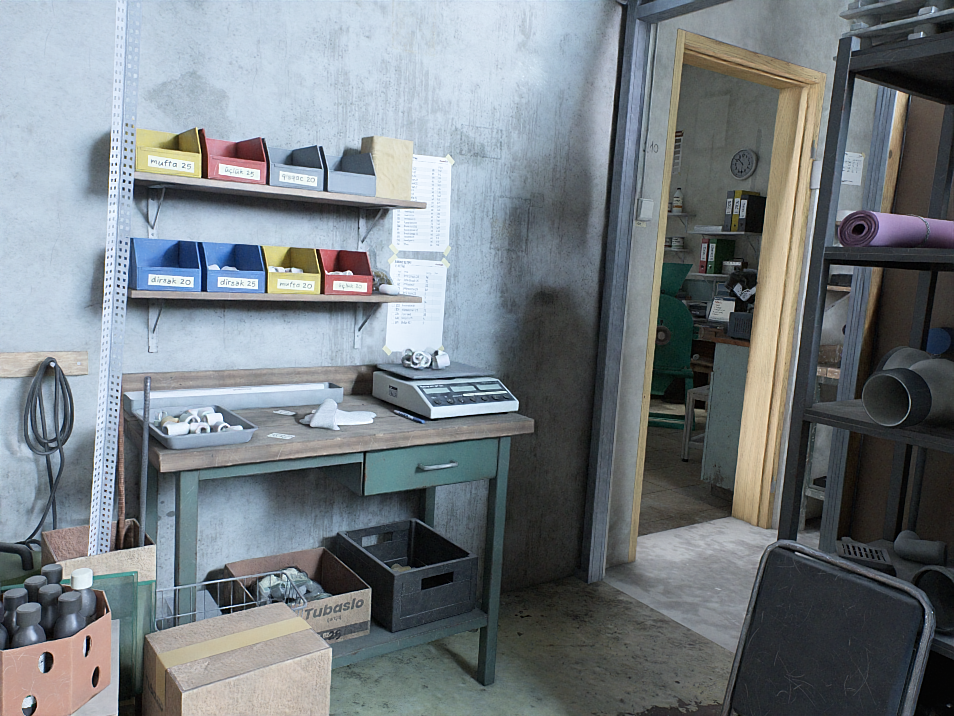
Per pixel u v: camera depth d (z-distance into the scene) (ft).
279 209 7.142
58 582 3.621
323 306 7.528
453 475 6.811
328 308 7.561
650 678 7.727
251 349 7.187
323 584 7.643
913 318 6.340
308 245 7.351
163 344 6.741
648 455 16.669
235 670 3.865
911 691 4.791
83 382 6.432
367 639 6.707
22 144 5.960
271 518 7.550
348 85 7.346
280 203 7.140
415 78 7.731
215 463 5.456
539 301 9.061
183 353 6.847
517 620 8.756
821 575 5.294
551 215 8.971
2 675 3.141
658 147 9.786
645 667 7.928
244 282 6.316
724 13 10.093
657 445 17.648
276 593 7.094
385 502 8.264
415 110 7.782
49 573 3.575
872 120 12.345
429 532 7.887
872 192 6.729
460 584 7.178
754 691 5.456
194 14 6.504
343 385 7.667
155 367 6.732
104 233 6.357
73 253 6.254
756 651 5.510
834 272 12.403
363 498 8.103
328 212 7.416
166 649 4.026
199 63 6.578
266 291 6.461
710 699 7.430
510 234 8.678
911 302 6.725
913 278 6.707
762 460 12.338
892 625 4.900
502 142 8.434
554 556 9.815
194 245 6.207
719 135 23.677
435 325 8.286
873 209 6.724
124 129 4.002
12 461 6.233
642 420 10.376
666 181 9.959
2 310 6.042
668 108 9.783
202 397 6.547
